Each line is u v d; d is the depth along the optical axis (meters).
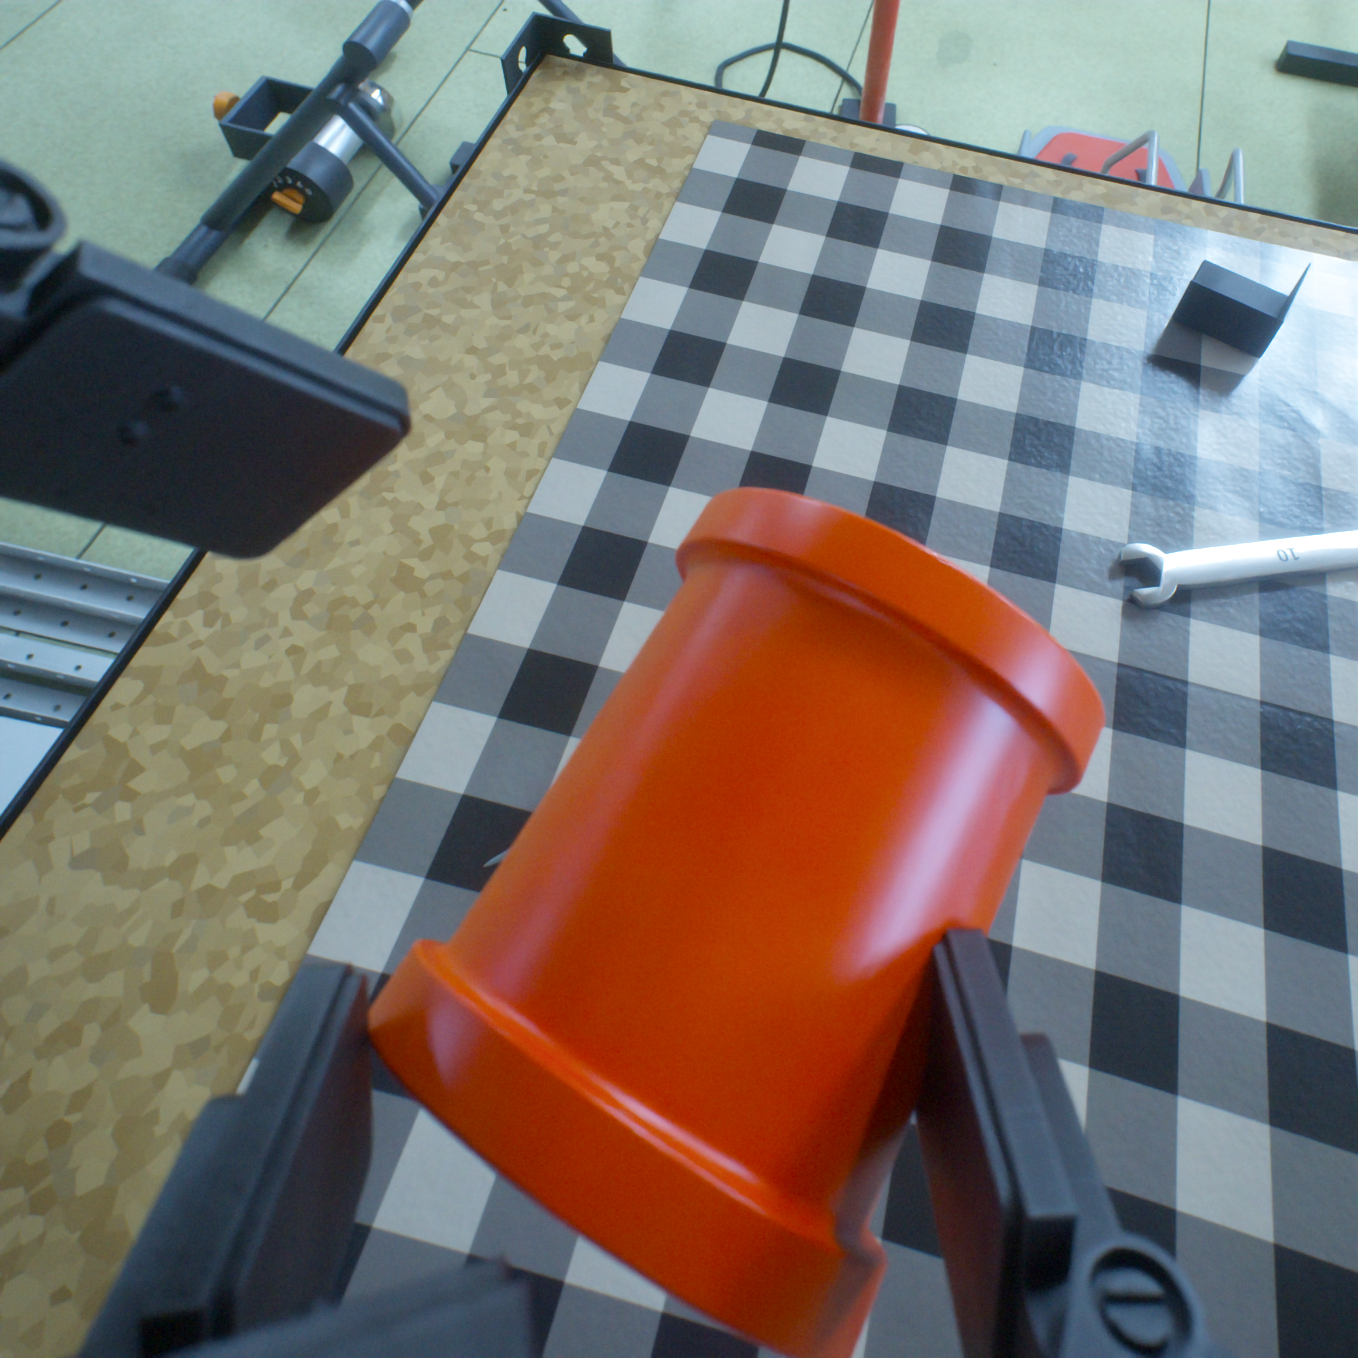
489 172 0.443
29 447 0.121
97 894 0.281
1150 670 0.339
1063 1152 0.129
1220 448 0.392
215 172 1.605
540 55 0.496
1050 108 1.868
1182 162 1.814
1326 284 0.446
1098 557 0.361
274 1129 0.119
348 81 1.253
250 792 0.297
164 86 1.700
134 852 0.287
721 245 0.430
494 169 0.444
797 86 1.844
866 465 0.374
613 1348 0.239
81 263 0.110
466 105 1.740
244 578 0.332
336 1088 0.131
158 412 0.123
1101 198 0.467
